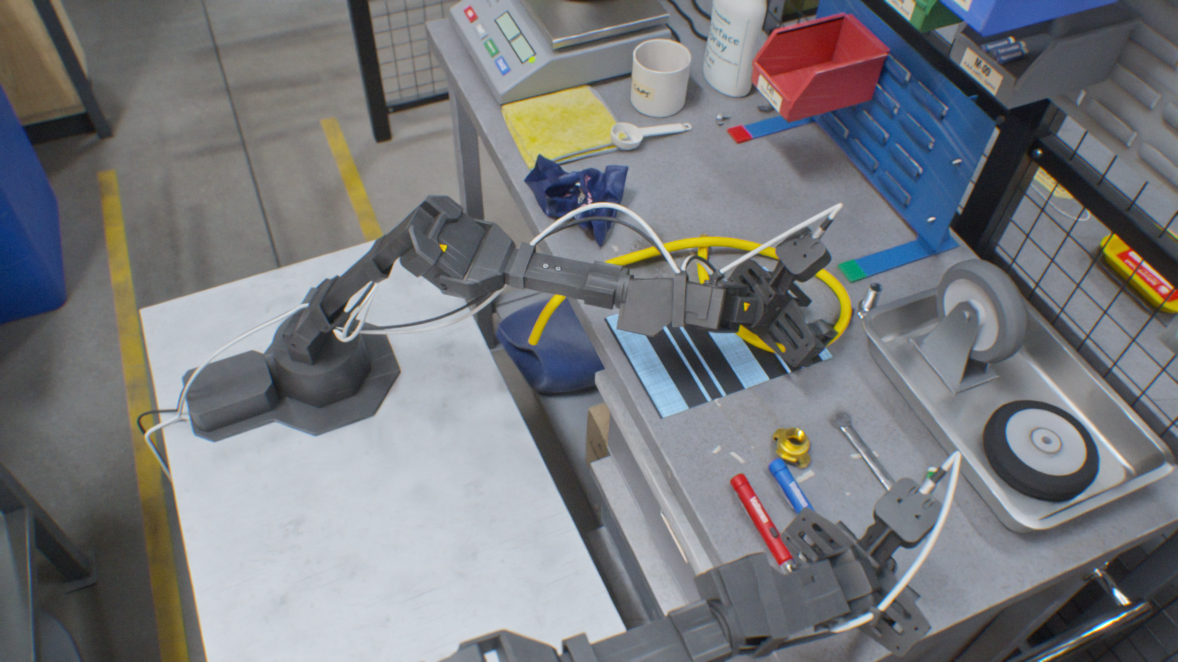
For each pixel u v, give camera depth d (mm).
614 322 1171
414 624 1112
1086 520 1005
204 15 3191
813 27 1241
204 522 1194
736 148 1397
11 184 2126
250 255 2465
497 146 1390
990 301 1038
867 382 1120
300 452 1263
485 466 1254
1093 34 912
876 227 1293
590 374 1935
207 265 2439
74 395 2166
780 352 1058
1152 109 959
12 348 2251
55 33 2482
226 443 1270
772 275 1046
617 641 683
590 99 1453
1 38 2454
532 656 655
